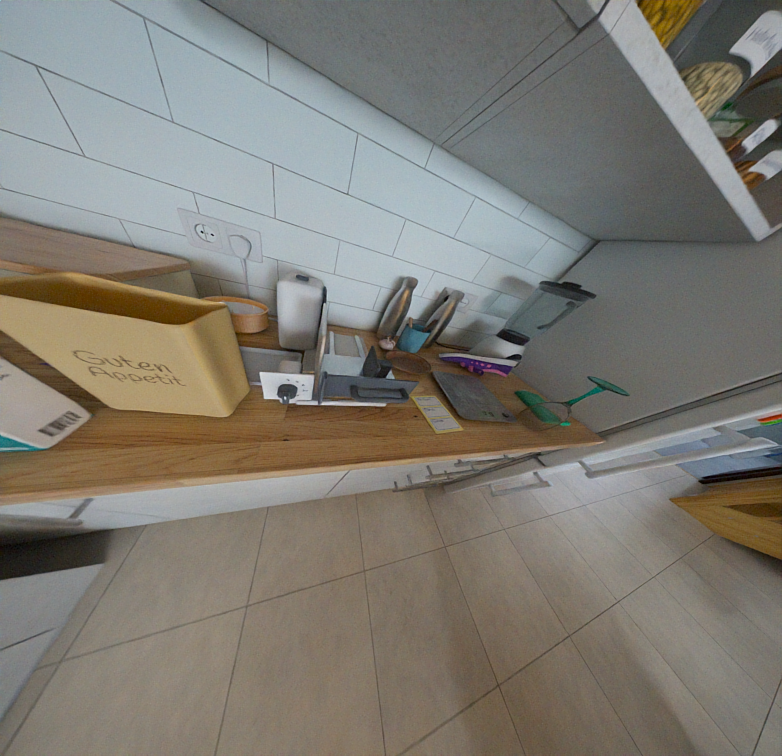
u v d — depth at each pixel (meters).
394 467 0.503
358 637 0.613
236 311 0.458
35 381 0.177
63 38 0.254
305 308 0.373
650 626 0.839
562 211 0.477
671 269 0.457
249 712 0.478
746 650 0.860
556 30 0.173
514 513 1.109
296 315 0.382
